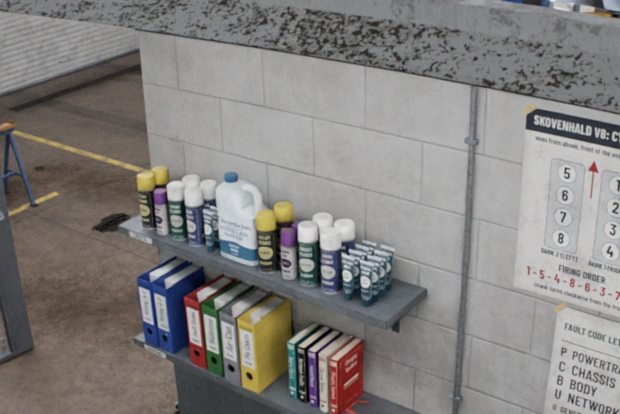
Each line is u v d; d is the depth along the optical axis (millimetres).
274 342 3136
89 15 1667
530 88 1158
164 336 3402
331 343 2985
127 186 8117
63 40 11679
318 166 2883
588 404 2556
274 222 2834
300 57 2768
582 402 2567
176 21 1546
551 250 2458
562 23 1189
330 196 2898
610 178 2268
